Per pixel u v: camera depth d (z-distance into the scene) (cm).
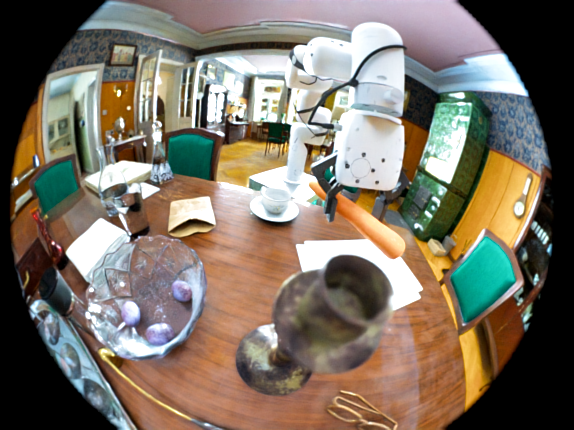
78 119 130.7
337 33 158.9
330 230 46.5
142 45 108.3
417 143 263.9
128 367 8.0
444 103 128.5
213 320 20.4
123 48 77.6
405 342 18.0
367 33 9.6
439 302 24.7
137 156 227.9
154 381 8.5
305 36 198.0
